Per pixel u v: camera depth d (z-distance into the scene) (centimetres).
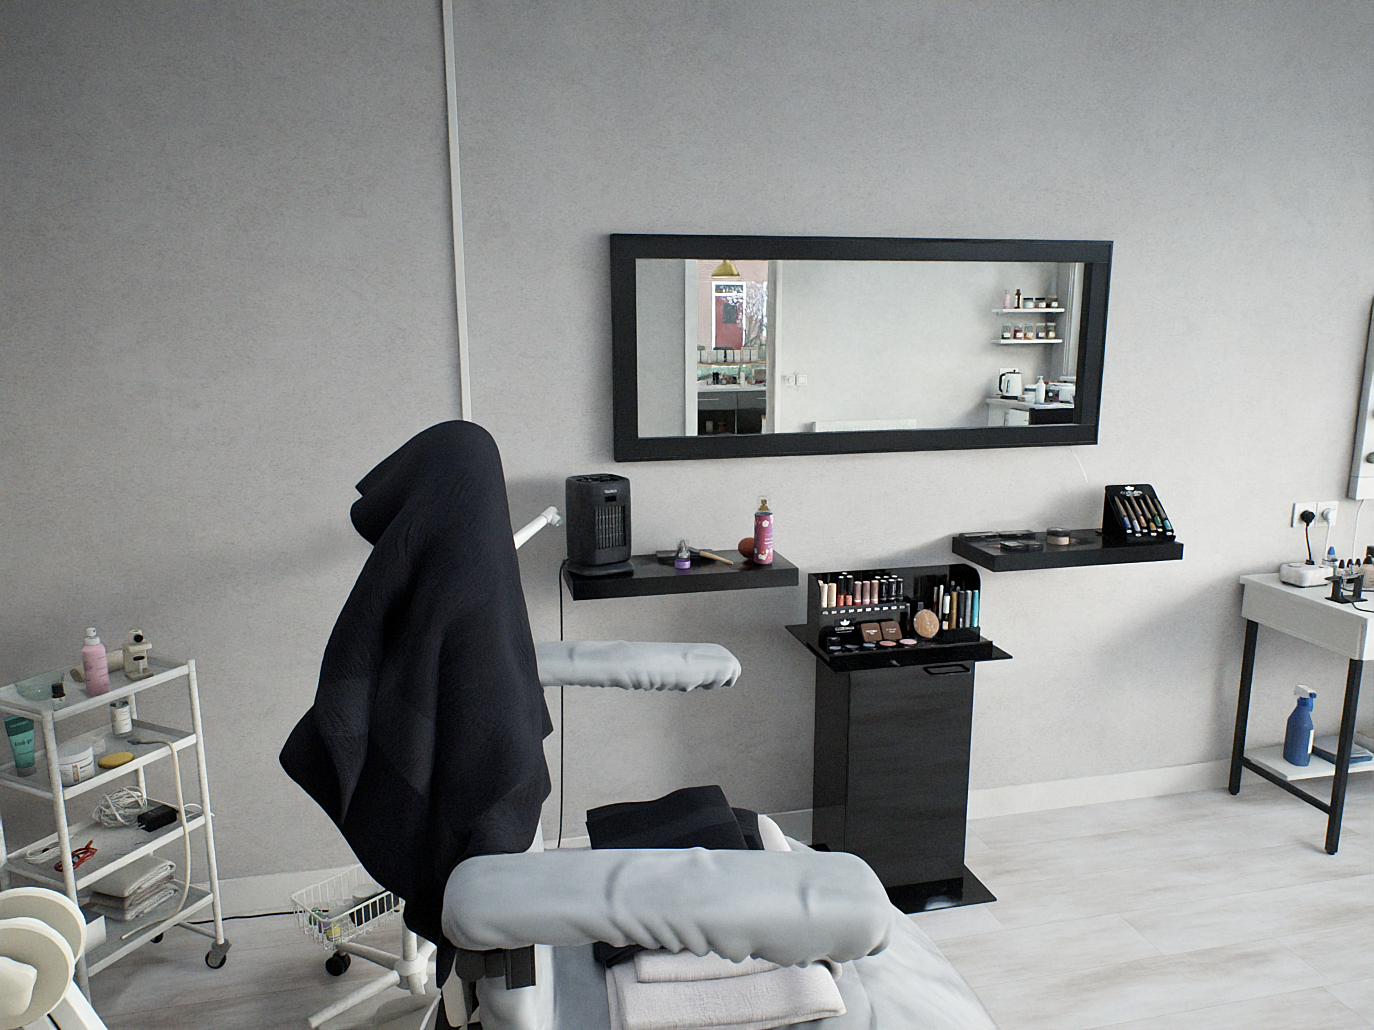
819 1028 140.9
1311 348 323.7
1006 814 330.3
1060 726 329.9
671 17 259.3
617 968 146.9
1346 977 249.9
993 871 297.1
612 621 287.4
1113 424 312.5
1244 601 332.5
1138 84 292.5
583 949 156.6
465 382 263.9
